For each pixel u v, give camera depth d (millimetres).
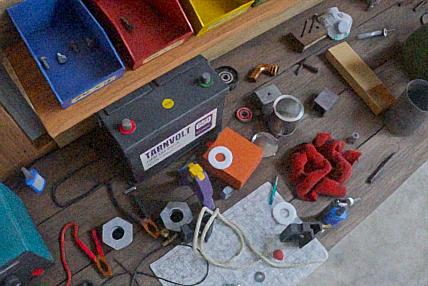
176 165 933
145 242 845
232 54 1094
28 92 561
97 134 962
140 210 878
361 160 959
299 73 1075
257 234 861
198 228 750
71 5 616
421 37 898
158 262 823
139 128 749
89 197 886
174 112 768
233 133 912
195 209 885
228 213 880
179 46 610
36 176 841
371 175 941
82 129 933
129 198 890
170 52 604
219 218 874
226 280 811
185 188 907
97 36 572
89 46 595
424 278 1684
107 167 923
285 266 822
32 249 694
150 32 616
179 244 840
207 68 821
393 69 1101
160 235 854
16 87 755
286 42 1125
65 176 900
